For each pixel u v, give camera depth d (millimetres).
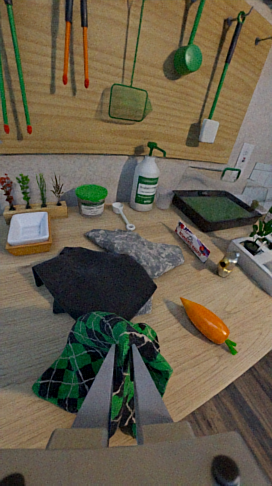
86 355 219
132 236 492
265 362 1152
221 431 823
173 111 549
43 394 206
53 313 308
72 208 585
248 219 686
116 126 507
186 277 440
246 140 779
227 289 431
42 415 197
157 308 360
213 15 416
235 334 338
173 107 540
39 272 317
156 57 432
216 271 475
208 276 456
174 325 336
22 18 291
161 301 374
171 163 691
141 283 365
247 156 840
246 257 487
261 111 711
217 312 374
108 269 362
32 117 403
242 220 668
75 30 336
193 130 622
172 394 244
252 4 443
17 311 294
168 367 133
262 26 480
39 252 407
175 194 696
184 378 264
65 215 531
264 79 619
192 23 411
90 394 74
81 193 519
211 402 927
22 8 283
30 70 346
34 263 384
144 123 536
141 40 395
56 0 295
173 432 53
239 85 579
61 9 306
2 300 303
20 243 368
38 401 207
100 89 430
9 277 343
